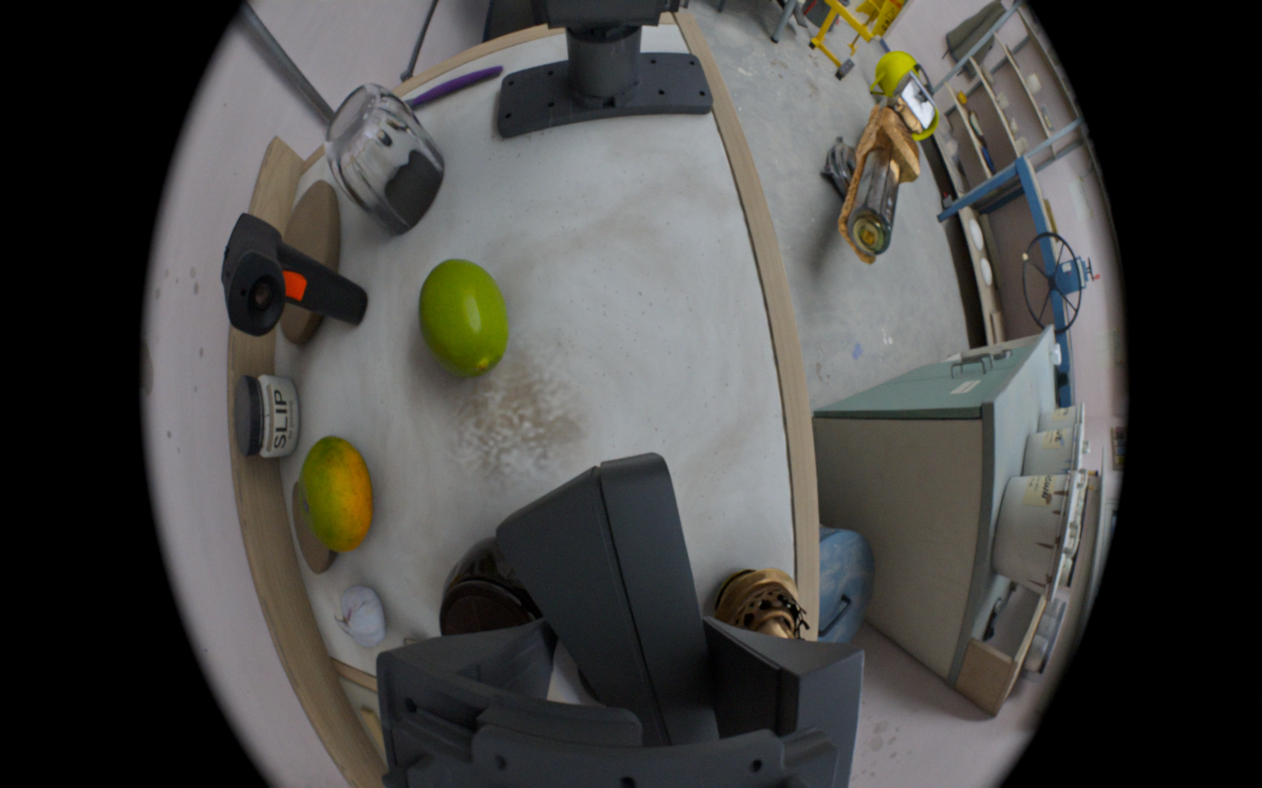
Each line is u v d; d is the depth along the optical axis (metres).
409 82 0.220
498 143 0.218
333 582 0.175
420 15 0.462
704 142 0.230
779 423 0.216
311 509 0.124
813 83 1.208
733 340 0.218
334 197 0.193
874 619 0.597
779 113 1.156
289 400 0.169
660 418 0.211
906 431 0.531
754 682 0.060
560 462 0.204
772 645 0.066
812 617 0.209
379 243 0.204
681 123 0.230
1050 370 0.344
